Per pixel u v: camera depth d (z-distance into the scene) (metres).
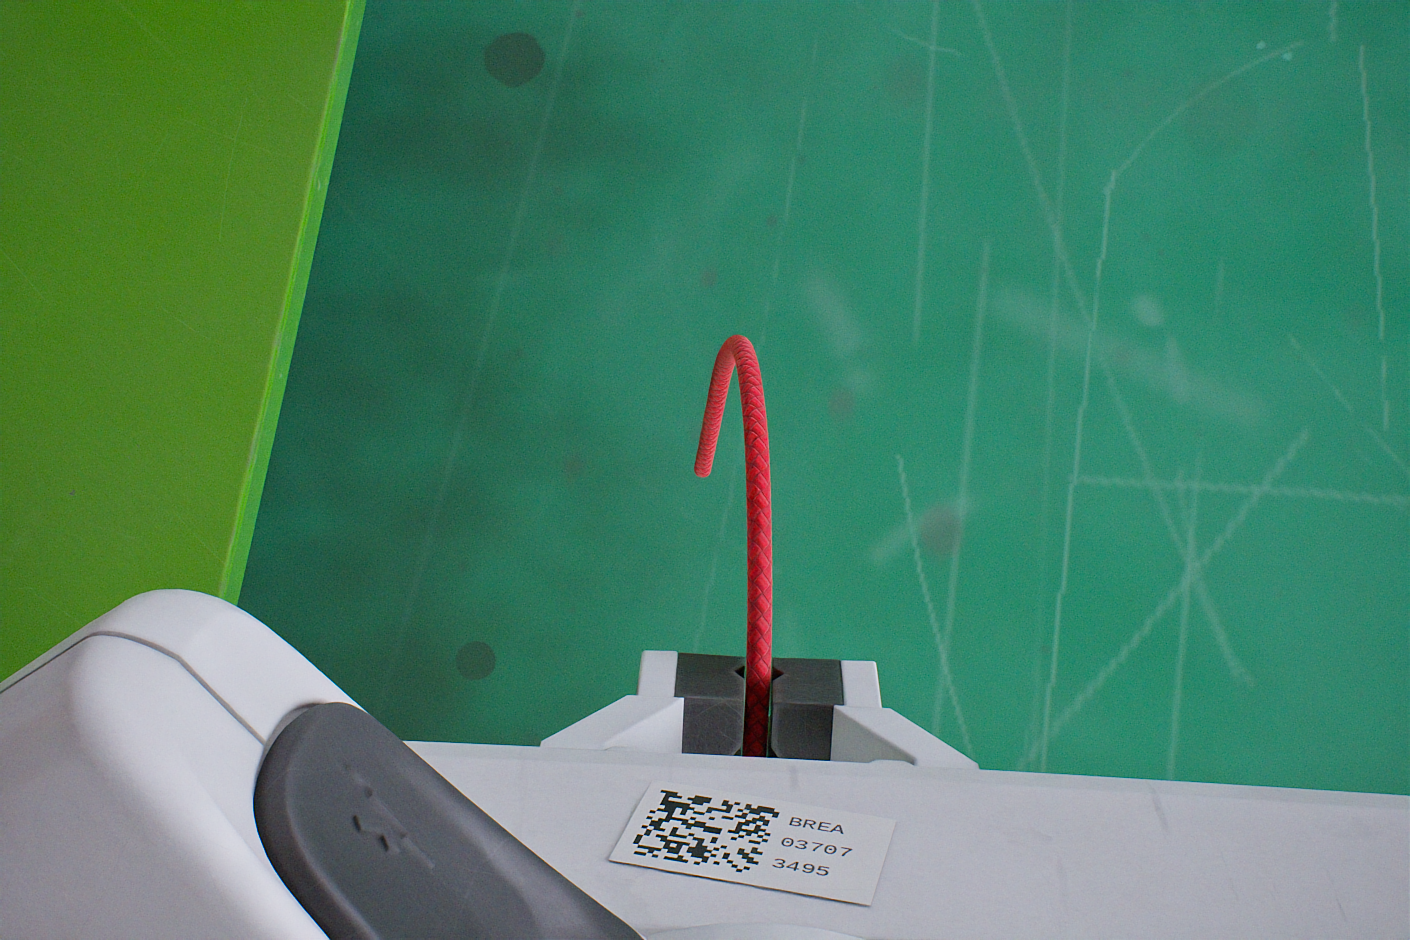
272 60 1.100
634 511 1.240
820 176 1.322
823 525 1.246
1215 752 1.219
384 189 1.296
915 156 1.332
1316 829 0.224
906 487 1.258
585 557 1.228
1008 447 1.271
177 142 1.081
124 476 1.021
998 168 1.333
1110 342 1.300
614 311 1.281
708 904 0.204
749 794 0.225
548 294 1.281
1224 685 1.233
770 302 1.291
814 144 1.329
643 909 0.203
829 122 1.335
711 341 1.279
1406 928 0.207
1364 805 0.230
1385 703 1.237
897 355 1.286
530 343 1.270
